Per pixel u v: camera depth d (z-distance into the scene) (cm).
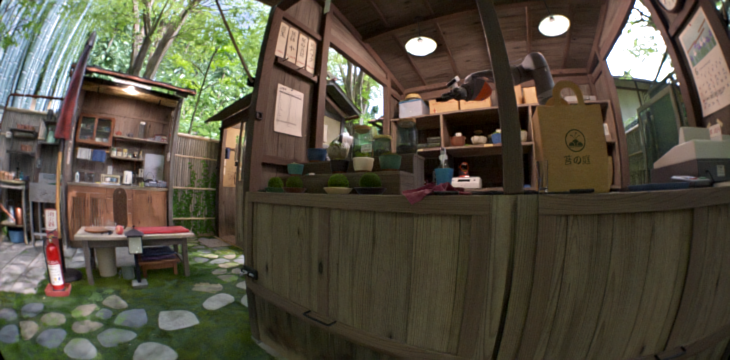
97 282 96.2
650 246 26.0
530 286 42.5
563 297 37.5
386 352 60.4
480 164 230.3
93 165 188.6
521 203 46.4
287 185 97.3
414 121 100.5
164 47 276.6
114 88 173.5
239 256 264.9
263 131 114.6
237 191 317.9
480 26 167.5
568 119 62.7
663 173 41.3
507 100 49.9
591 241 36.0
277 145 128.8
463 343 47.6
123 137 219.2
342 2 165.1
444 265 54.7
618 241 31.8
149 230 151.7
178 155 319.3
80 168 169.1
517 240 45.9
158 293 124.5
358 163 93.0
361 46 202.1
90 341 43.2
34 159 93.0
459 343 48.1
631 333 23.8
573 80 172.0
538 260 41.7
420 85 274.5
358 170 93.9
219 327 107.1
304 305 79.0
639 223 28.9
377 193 75.5
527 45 169.2
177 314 106.5
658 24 37.4
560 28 110.5
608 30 97.1
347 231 71.6
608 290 31.1
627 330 24.9
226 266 220.0
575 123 61.3
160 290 130.1
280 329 90.7
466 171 210.5
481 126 231.3
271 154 124.8
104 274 111.7
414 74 255.0
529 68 103.2
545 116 67.3
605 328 29.1
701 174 19.8
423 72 248.8
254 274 93.6
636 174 198.9
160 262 154.9
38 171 101.7
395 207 62.5
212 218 371.8
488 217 49.3
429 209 57.4
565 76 191.6
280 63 123.5
